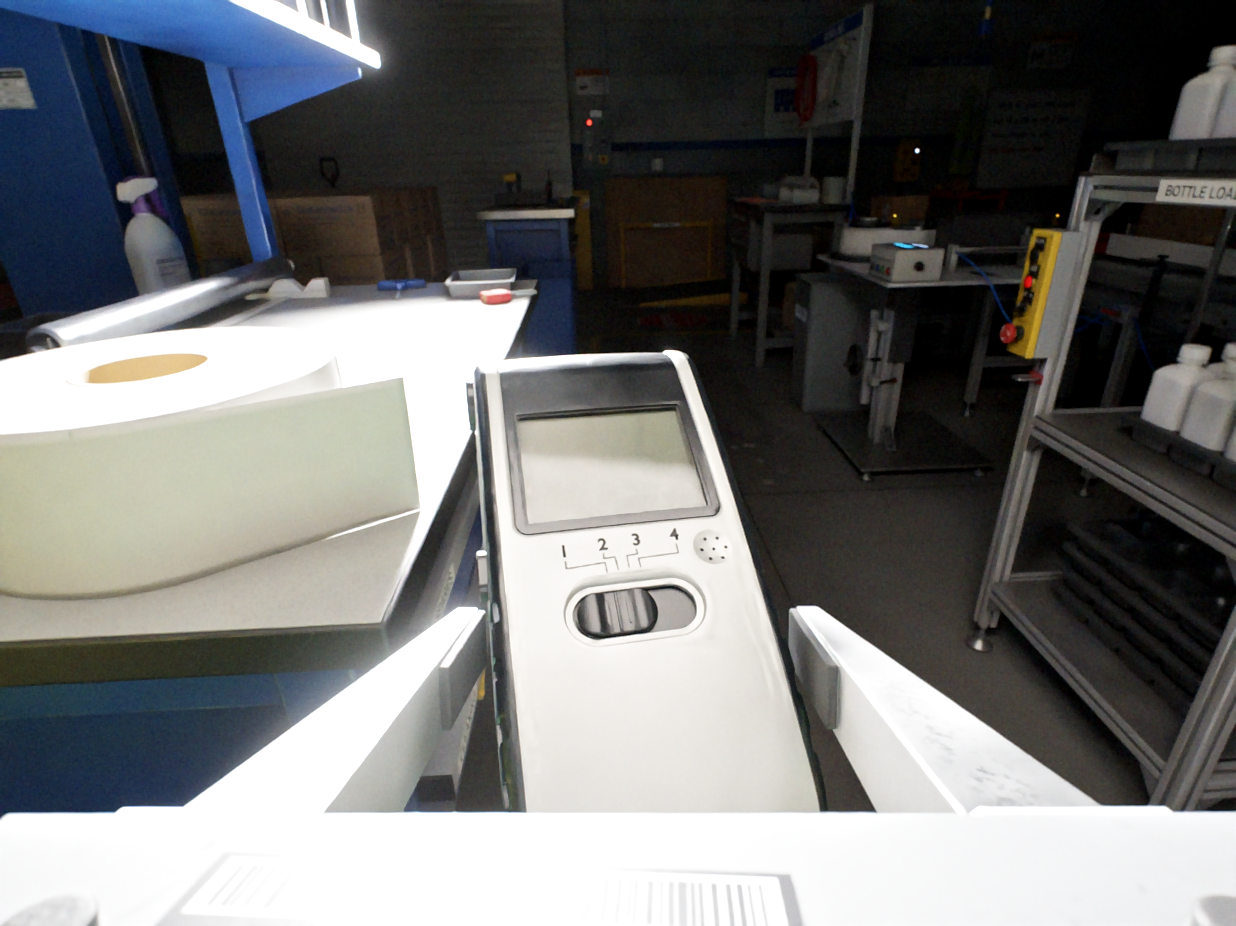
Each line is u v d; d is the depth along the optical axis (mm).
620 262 6450
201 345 511
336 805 84
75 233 1559
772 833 55
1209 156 1018
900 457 2582
